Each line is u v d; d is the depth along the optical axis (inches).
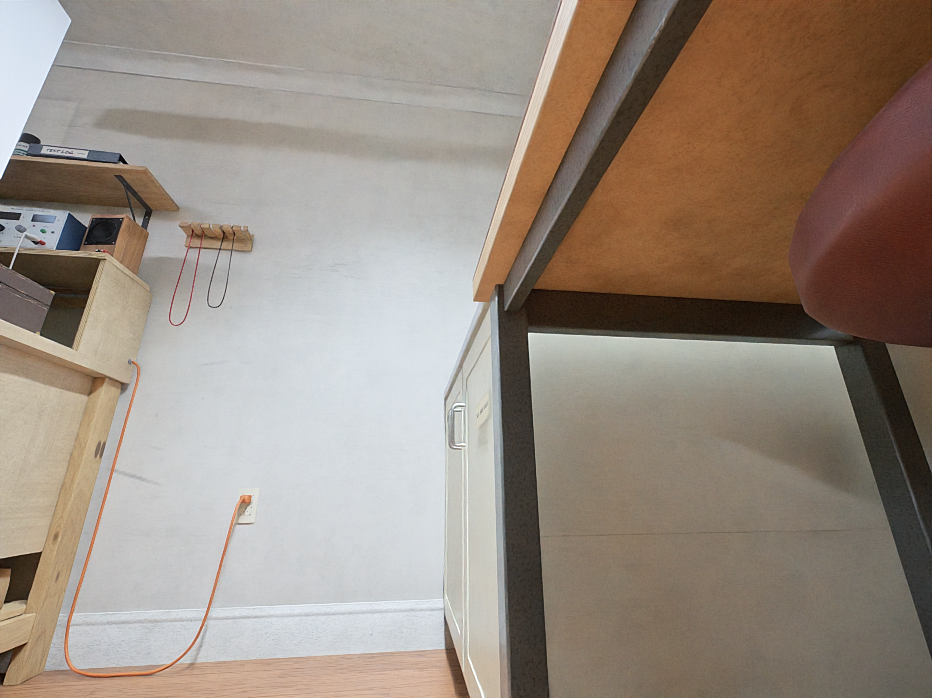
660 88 10.68
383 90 83.38
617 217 15.76
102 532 53.84
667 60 8.39
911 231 5.30
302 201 73.82
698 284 20.99
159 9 70.03
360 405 63.52
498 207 16.56
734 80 10.48
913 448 20.83
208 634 51.34
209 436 59.27
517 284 17.83
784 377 25.30
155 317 63.73
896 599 21.78
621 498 21.59
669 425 23.28
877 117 5.16
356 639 53.20
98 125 73.34
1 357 42.99
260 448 59.65
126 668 48.74
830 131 12.00
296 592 54.53
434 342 68.45
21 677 45.03
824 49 9.75
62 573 49.90
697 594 20.55
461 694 42.10
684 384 24.24
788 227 16.42
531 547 16.94
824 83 10.57
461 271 73.48
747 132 12.02
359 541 57.45
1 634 42.75
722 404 24.15
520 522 17.20
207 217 70.35
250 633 51.93
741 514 22.16
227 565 54.48
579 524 20.89
